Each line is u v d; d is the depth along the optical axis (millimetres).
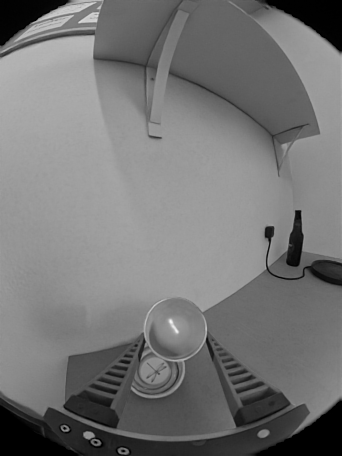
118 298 174
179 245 213
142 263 187
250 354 132
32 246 117
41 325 118
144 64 139
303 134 295
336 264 247
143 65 142
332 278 196
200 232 231
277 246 439
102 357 147
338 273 203
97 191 150
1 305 86
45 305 124
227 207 260
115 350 166
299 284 261
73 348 140
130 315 184
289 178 485
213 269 259
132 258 179
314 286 225
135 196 173
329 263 272
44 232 124
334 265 248
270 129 333
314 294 199
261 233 349
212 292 267
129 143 161
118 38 71
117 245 168
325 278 220
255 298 267
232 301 276
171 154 191
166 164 189
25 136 94
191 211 218
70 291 142
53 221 129
